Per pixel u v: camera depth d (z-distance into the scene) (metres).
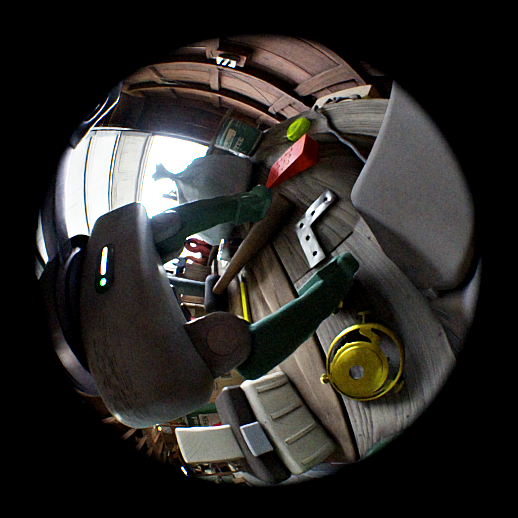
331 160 0.112
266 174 0.270
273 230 0.181
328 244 0.110
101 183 0.652
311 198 0.138
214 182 0.280
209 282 0.334
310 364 0.093
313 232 0.124
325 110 0.113
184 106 0.830
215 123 1.222
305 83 0.265
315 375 0.084
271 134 0.315
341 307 0.086
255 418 0.058
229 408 0.062
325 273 0.066
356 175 0.086
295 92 0.395
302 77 0.230
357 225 0.086
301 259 0.138
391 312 0.052
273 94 0.533
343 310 0.085
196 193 0.274
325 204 0.114
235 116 1.143
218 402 0.082
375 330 0.058
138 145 0.873
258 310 0.192
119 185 1.017
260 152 0.362
